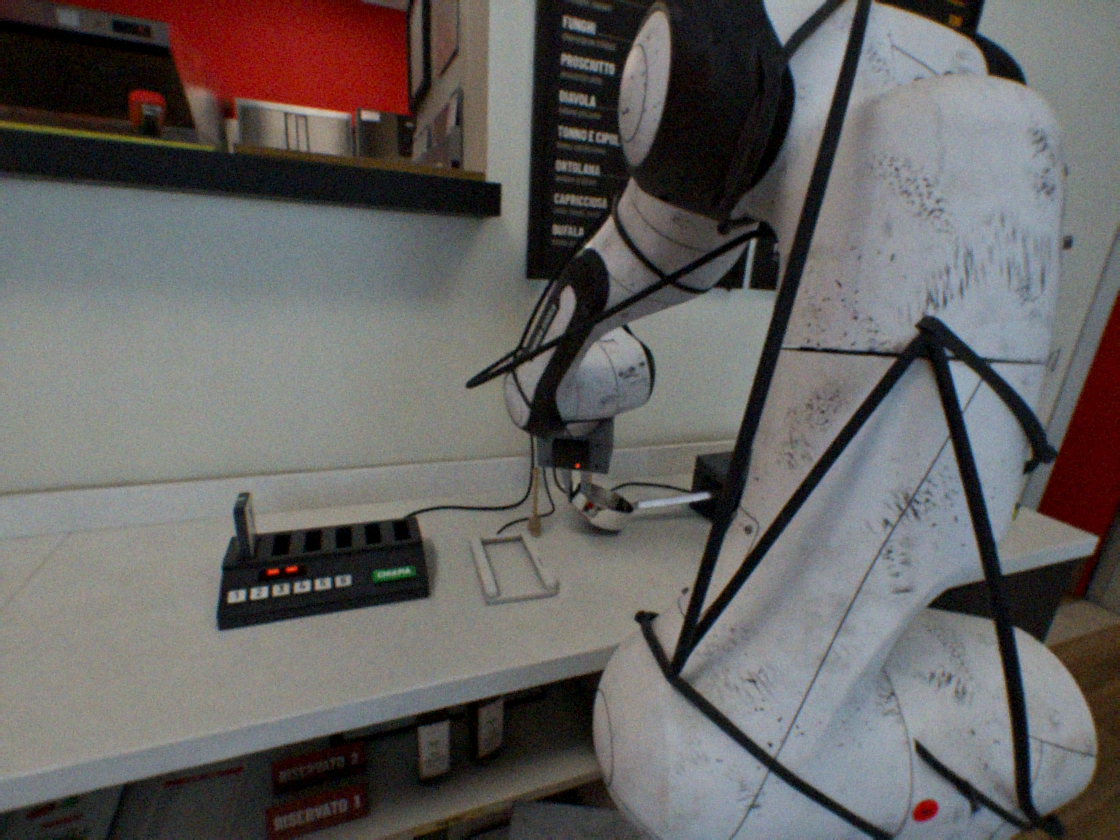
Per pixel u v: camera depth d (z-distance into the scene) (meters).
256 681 0.549
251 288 0.795
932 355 0.201
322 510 0.895
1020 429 0.216
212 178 0.659
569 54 0.842
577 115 0.875
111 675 0.544
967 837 0.258
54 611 0.626
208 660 0.571
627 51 0.871
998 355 0.204
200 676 0.550
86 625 0.608
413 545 0.726
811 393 0.233
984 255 0.198
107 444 0.792
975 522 0.192
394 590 0.675
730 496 0.188
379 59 3.950
